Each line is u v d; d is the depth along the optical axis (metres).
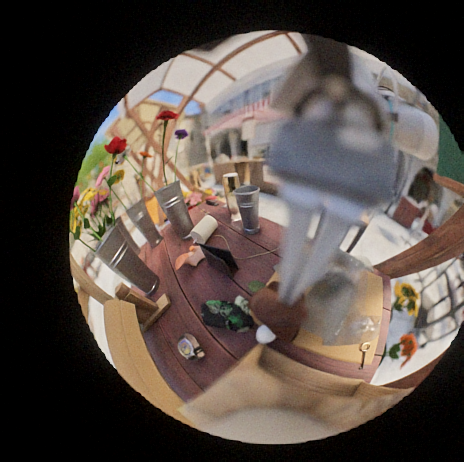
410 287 0.277
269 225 0.458
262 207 2.061
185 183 1.170
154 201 0.993
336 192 0.066
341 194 0.065
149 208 0.949
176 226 0.318
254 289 0.257
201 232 0.334
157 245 0.348
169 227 0.461
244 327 0.165
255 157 2.103
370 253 1.211
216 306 0.186
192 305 0.204
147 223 0.272
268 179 2.253
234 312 0.177
